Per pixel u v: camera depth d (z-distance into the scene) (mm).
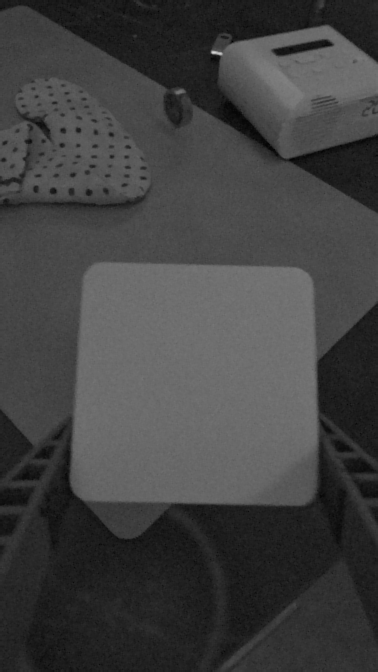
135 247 427
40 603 274
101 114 518
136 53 614
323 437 147
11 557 102
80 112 520
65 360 360
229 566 290
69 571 284
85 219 443
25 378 350
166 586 282
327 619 1051
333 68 490
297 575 289
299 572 290
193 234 439
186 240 434
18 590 105
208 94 570
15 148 450
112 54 609
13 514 117
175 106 499
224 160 500
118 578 283
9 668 99
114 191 432
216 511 307
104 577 283
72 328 376
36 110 517
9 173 436
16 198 436
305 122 473
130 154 485
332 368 370
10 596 100
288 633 1033
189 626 272
